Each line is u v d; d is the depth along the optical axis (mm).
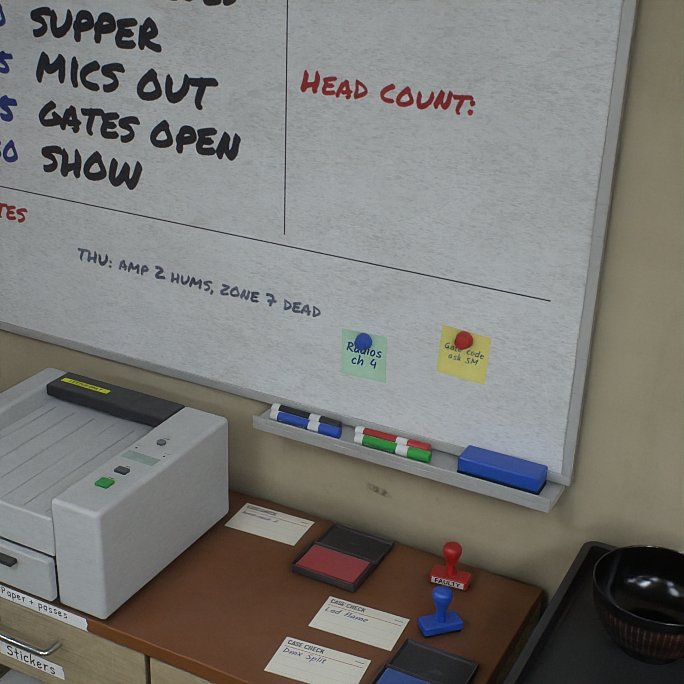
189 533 1753
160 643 1561
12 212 1942
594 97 1406
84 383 1876
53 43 1770
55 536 1574
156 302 1862
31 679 1951
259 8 1580
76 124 1807
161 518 1668
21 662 1721
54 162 1857
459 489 1728
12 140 1883
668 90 1374
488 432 1653
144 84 1717
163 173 1761
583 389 1557
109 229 1853
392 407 1717
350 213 1629
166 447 1691
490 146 1493
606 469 1598
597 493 1618
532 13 1405
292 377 1786
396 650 1565
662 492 1570
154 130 1739
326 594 1676
